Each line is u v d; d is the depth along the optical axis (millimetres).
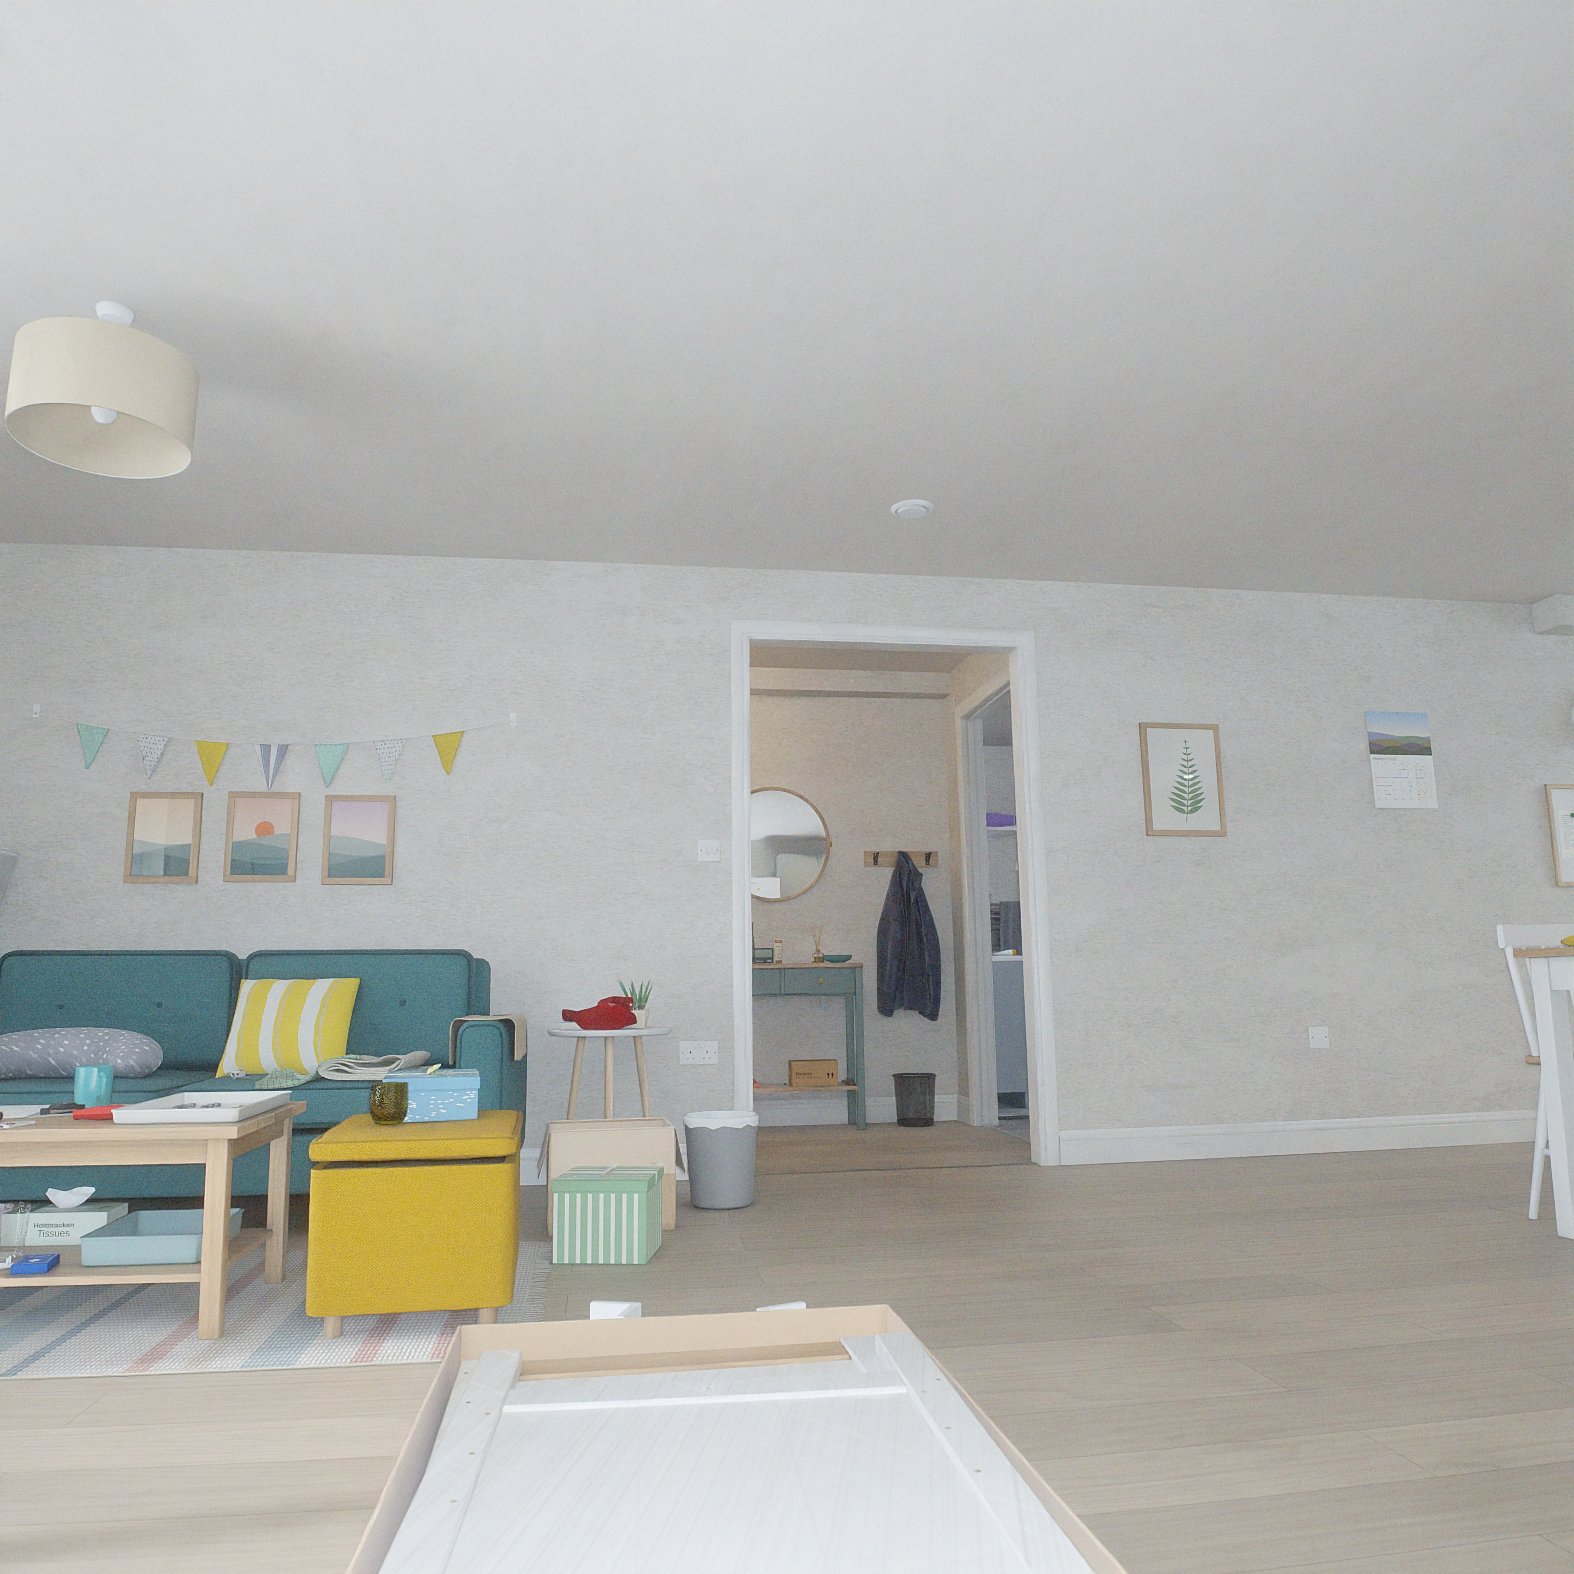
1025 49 2022
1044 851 4543
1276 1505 1471
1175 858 4637
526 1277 2721
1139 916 4573
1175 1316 2338
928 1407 1458
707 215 2465
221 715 4182
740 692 4468
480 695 4334
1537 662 5050
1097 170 2334
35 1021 3630
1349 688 4885
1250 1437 1699
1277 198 2418
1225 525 4189
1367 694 4893
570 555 4410
